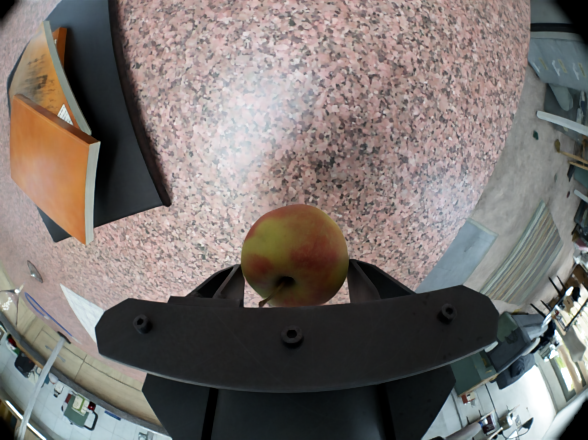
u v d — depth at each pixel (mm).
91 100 153
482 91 144
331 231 102
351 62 150
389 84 157
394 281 93
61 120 131
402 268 257
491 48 115
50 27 75
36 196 161
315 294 102
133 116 157
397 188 205
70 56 119
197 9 123
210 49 145
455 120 165
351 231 231
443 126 170
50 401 496
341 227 229
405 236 233
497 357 1475
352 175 201
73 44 111
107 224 234
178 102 167
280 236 98
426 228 227
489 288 1344
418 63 143
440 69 142
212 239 239
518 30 84
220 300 57
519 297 1500
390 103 165
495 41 108
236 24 134
